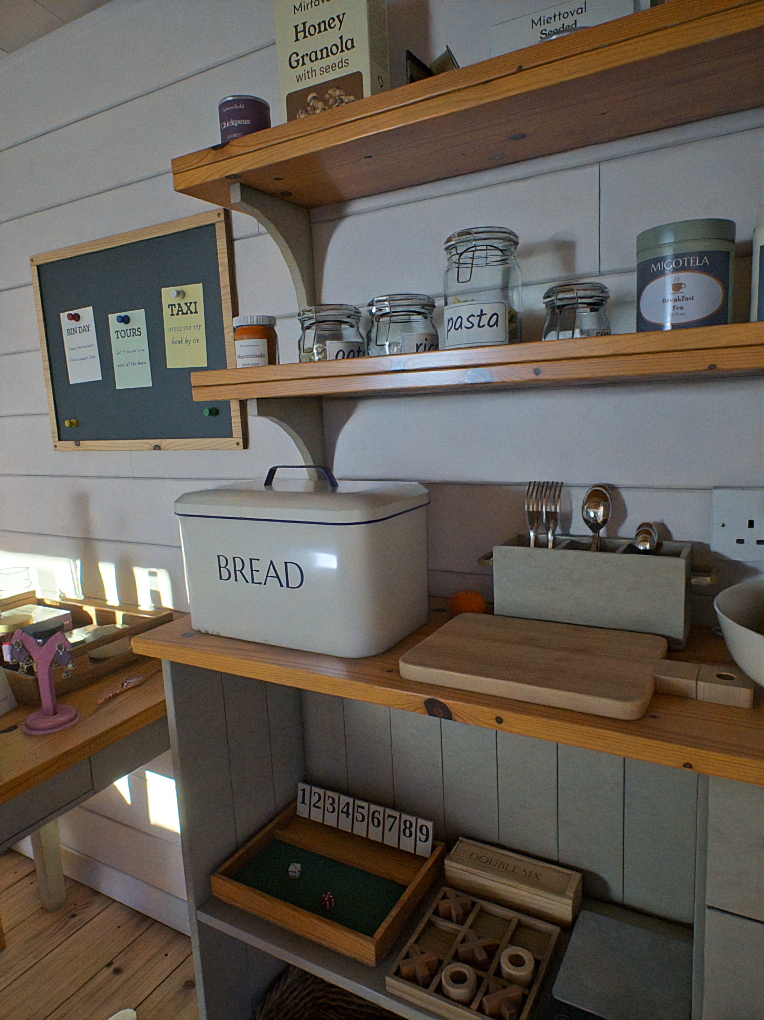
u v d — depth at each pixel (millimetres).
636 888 975
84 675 1151
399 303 870
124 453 1393
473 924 955
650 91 708
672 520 879
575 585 846
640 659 728
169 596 1395
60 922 1611
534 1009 827
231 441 1220
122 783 1584
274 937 965
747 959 603
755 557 809
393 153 849
